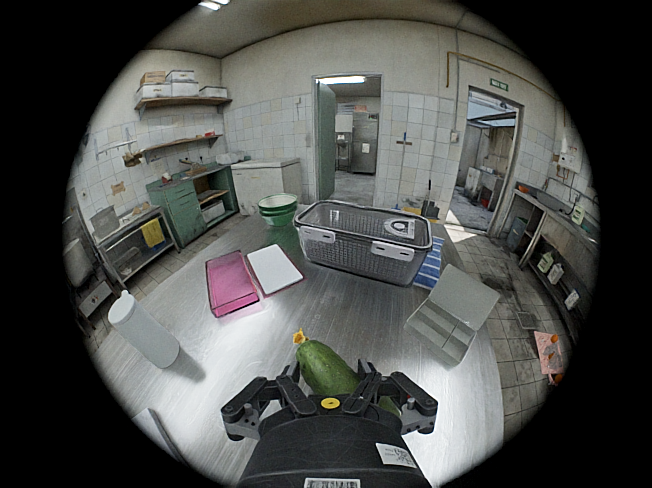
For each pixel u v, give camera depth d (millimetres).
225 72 1976
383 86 1701
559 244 879
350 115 4989
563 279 1014
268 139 2501
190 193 1826
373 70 1610
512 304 1102
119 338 186
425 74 1446
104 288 830
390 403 121
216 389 180
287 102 2115
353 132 4592
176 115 1634
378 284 385
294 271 411
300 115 2182
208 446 101
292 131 2341
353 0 833
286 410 79
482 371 187
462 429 119
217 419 141
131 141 1040
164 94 1164
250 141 2595
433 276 396
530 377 523
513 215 1884
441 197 2201
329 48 1555
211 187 2597
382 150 2148
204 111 2056
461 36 944
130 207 1379
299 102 2051
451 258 458
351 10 1028
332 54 1599
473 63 1116
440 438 119
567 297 730
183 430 106
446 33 1002
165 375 171
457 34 948
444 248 502
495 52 861
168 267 1555
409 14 927
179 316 280
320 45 1549
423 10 777
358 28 1302
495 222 2102
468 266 1615
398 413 112
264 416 160
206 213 2271
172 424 106
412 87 1594
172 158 1827
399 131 1949
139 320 154
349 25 1297
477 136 3995
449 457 88
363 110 4409
